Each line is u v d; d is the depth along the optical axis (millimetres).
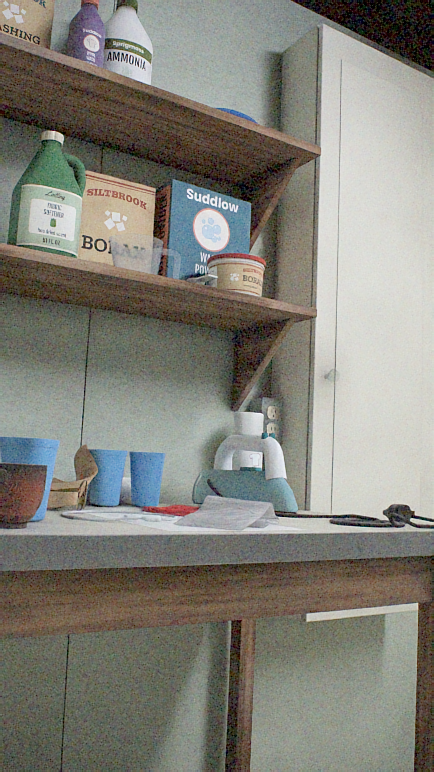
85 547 707
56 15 1421
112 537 723
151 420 1465
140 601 783
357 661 1715
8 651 1269
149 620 787
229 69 1650
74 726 1322
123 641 1391
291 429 1553
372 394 1592
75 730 1323
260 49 1707
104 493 1211
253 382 1526
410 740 1792
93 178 1353
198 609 822
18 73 1184
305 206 1594
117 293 1284
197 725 1464
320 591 922
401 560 1007
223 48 1646
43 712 1293
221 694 1501
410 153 1732
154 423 1468
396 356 1644
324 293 1542
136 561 735
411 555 955
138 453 1258
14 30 1248
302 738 1607
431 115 1793
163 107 1282
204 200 1445
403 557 1009
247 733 1436
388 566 992
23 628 711
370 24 2090
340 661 1686
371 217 1638
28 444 817
